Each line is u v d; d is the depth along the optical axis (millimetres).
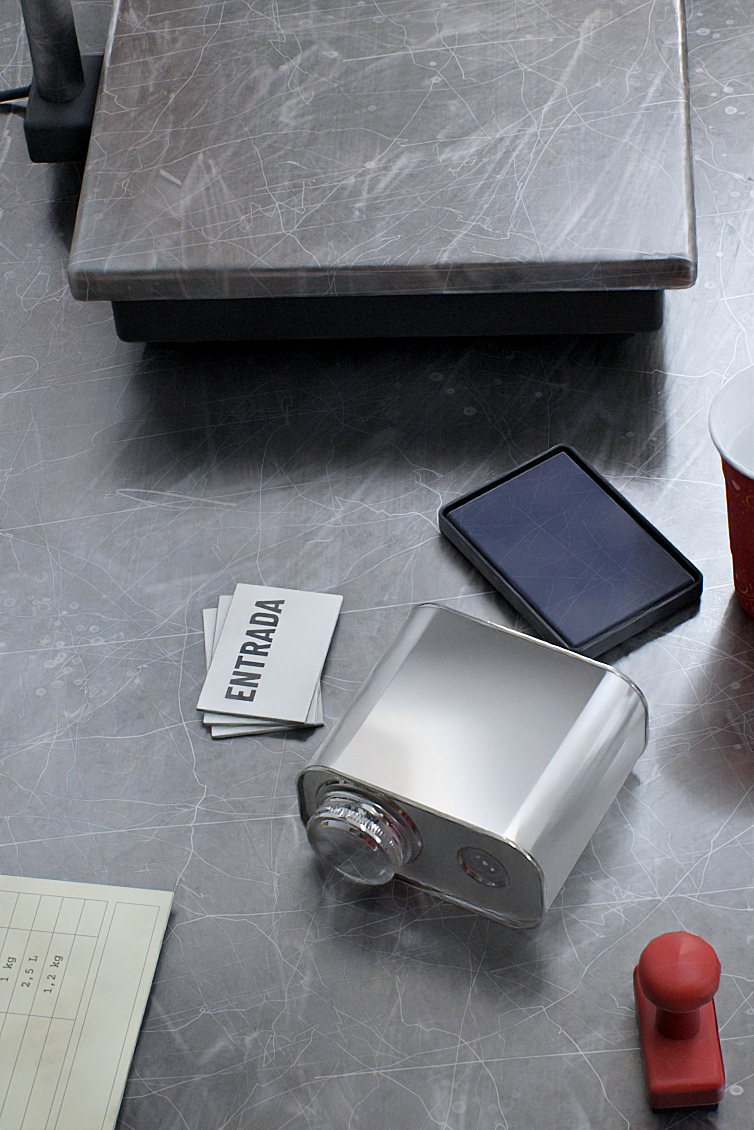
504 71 1418
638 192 1350
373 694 1178
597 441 1349
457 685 1177
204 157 1388
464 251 1330
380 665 1193
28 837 1213
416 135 1389
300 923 1174
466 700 1172
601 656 1260
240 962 1163
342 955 1162
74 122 1465
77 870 1199
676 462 1337
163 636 1284
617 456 1342
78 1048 1131
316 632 1270
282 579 1303
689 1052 1095
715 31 1554
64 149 1476
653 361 1384
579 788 1147
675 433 1350
